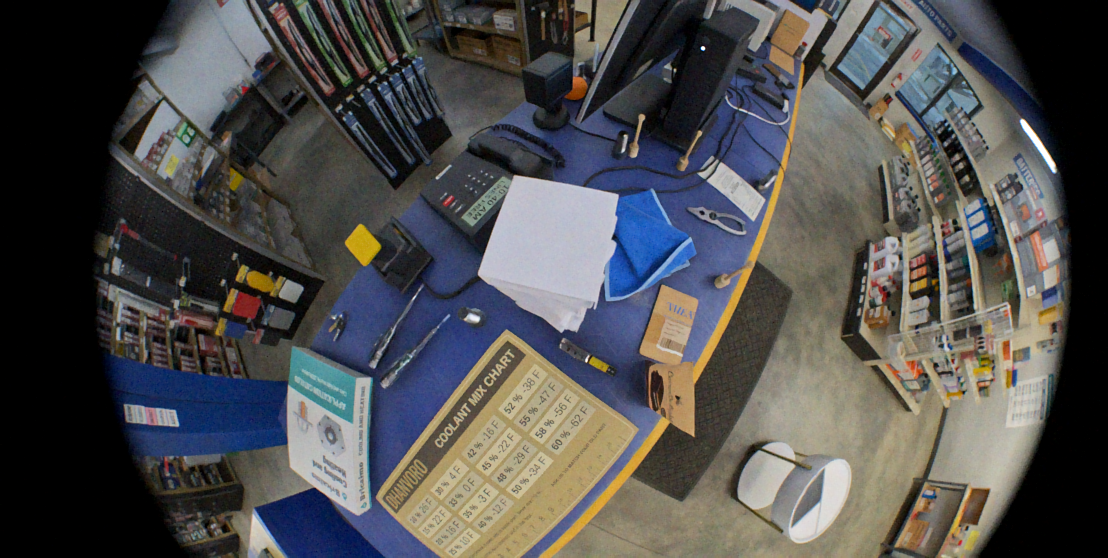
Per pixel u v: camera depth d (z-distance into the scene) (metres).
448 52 2.279
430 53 2.299
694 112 0.423
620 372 0.406
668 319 0.430
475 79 2.065
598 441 0.369
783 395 1.300
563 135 0.549
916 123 1.961
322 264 1.466
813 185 1.830
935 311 0.780
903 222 1.542
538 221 0.230
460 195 0.437
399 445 0.346
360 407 0.325
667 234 0.461
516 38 1.773
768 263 1.570
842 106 2.470
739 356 1.377
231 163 0.845
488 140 0.461
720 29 0.271
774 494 1.027
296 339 1.275
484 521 0.311
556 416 0.380
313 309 1.358
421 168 1.721
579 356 0.365
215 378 0.207
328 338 0.394
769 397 1.299
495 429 0.369
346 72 0.753
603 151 0.538
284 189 1.692
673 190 0.509
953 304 0.551
